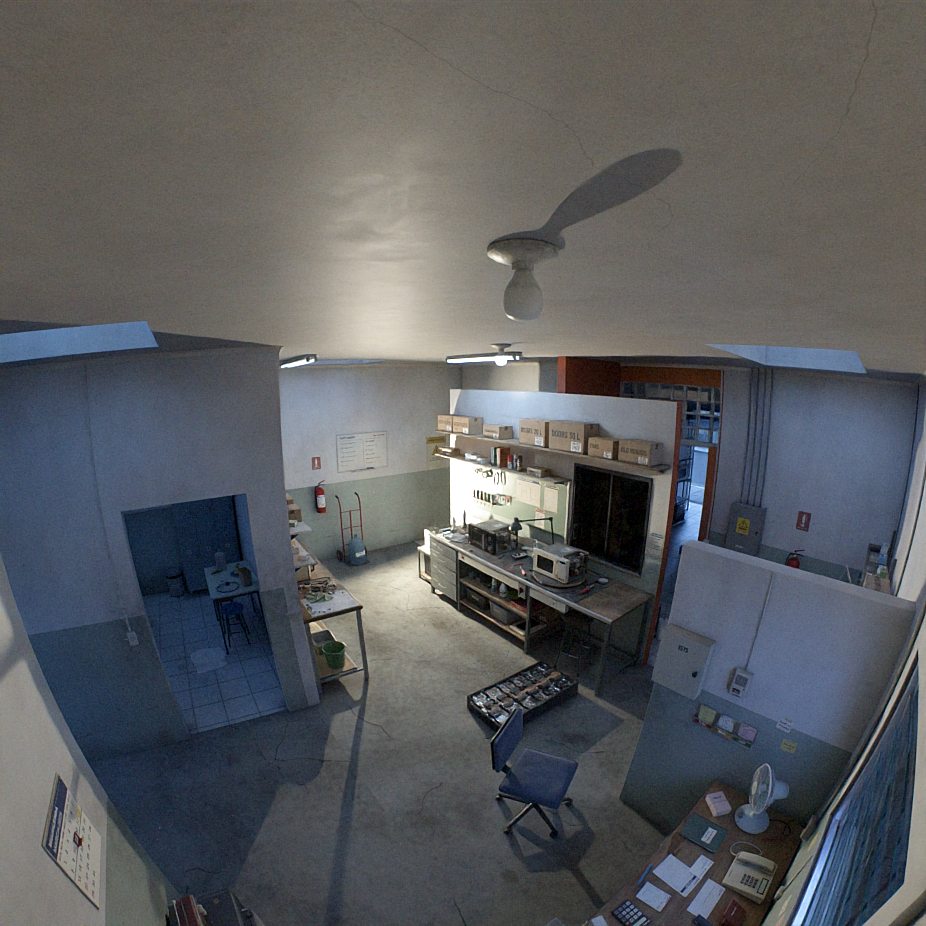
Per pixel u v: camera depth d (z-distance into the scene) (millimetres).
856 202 396
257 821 2214
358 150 442
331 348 3522
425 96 336
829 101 235
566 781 2347
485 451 5901
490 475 5855
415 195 604
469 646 4767
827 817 1128
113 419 2301
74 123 242
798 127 290
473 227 768
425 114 371
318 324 2043
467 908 1752
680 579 2142
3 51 137
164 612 4855
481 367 7654
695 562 2062
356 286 1263
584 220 698
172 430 2590
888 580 2100
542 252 857
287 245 795
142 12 156
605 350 3678
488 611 5251
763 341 1981
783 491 3881
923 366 1670
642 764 2385
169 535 5397
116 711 2440
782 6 157
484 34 242
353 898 1762
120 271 724
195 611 5015
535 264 916
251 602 5457
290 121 352
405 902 1774
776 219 533
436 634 5009
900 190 327
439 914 1706
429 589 6187
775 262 742
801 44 185
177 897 1256
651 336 2396
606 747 3119
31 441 1933
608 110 345
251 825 2168
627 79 287
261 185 499
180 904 1010
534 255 865
